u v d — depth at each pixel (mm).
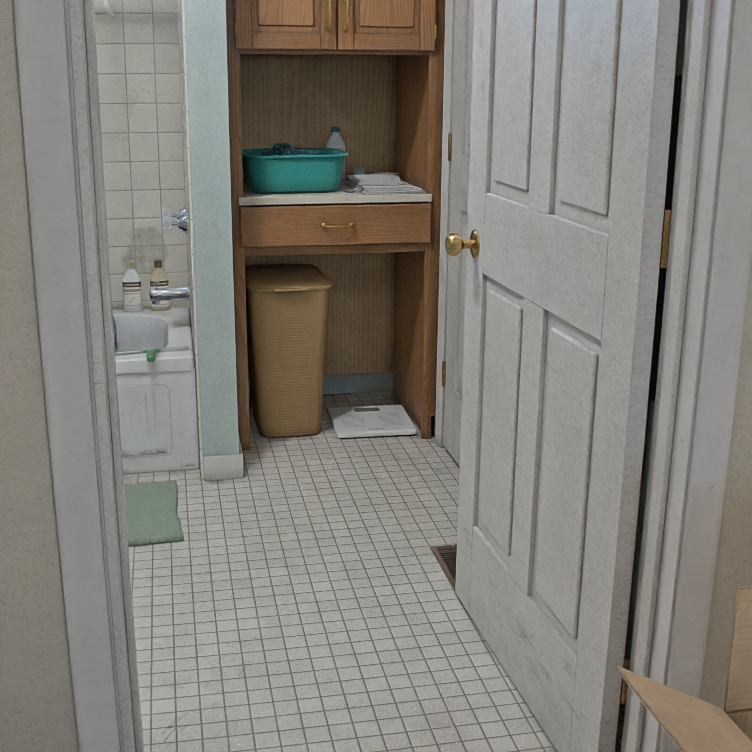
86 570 1390
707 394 1504
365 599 2631
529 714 2158
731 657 1133
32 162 1225
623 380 1651
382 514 3135
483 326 2330
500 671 2315
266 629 2485
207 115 3066
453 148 3360
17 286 1279
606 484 1734
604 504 1746
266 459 3569
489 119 2198
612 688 1793
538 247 1966
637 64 1539
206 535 2985
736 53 1366
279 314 3614
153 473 3438
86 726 1453
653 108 1507
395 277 4153
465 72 3205
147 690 2233
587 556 1827
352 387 4300
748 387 1526
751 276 1475
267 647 2407
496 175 2177
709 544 1573
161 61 3782
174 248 3986
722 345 1482
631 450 1663
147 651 2384
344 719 2140
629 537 1710
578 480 1856
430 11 3324
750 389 1528
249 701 2198
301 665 2335
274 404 3725
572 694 1927
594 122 1704
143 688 2240
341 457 3593
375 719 2140
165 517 3056
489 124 2201
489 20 2147
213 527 3037
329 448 3677
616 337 1666
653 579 1650
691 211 1481
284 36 3258
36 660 1427
